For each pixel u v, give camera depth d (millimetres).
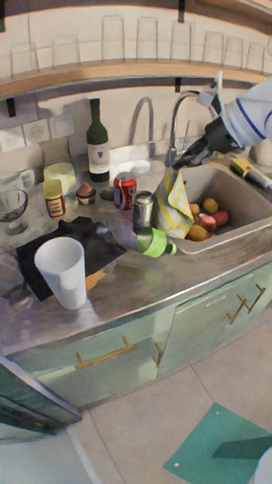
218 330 1040
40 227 731
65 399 881
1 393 502
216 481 816
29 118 732
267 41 797
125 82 780
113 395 1193
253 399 1140
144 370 983
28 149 808
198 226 885
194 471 872
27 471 835
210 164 1008
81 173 945
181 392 1204
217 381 1236
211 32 715
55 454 933
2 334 492
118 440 1017
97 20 568
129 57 712
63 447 967
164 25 651
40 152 838
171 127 868
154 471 893
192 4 601
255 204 876
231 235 711
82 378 767
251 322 1277
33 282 589
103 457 945
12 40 509
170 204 603
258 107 360
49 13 489
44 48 578
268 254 678
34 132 767
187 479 842
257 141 419
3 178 816
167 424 1080
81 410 1124
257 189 897
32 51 568
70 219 756
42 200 826
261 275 820
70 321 526
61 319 529
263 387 1182
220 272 622
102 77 502
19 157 812
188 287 592
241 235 713
